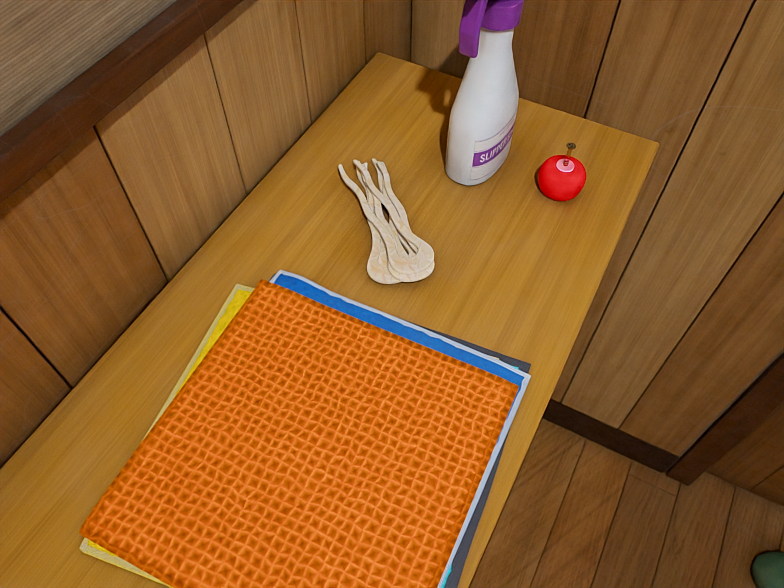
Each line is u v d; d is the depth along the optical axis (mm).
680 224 766
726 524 1158
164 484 411
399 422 436
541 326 489
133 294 485
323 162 590
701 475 1208
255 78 516
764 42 575
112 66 377
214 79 472
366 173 559
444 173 582
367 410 441
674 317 887
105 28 378
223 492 408
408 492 408
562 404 1199
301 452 423
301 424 435
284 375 456
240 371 458
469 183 569
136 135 424
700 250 780
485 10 459
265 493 407
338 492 408
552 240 537
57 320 425
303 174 581
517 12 461
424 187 572
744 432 997
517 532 1149
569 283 512
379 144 604
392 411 440
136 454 423
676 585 1099
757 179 676
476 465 419
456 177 569
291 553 387
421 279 502
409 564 384
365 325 480
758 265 756
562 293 506
